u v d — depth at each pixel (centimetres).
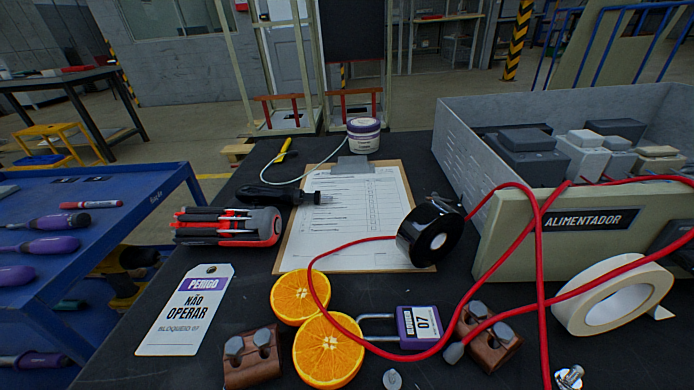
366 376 26.4
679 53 517.7
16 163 227.9
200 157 274.9
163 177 72.0
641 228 28.4
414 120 317.7
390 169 60.2
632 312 26.6
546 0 695.5
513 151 47.1
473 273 34.7
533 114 61.7
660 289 24.8
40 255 49.2
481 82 447.1
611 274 22.8
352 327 27.5
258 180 61.4
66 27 636.8
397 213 46.8
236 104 451.5
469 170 44.3
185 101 478.4
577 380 23.4
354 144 67.7
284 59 436.4
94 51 702.3
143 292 37.2
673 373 24.6
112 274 64.7
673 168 48.5
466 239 40.8
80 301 75.0
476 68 545.8
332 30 226.0
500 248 30.7
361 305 32.9
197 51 432.7
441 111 57.9
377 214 47.0
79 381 28.1
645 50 223.8
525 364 26.2
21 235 54.9
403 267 36.8
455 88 427.5
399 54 520.2
